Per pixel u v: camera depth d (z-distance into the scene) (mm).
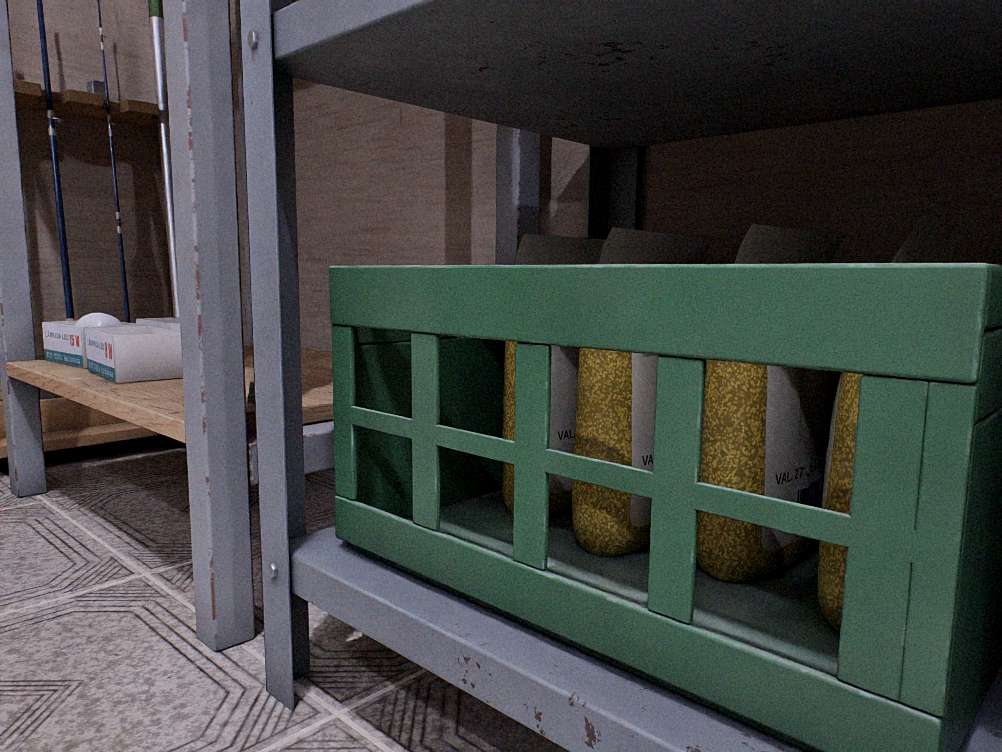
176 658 560
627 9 349
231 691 516
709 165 684
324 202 1123
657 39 392
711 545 423
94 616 627
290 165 486
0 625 609
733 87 489
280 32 431
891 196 581
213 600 561
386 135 1005
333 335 470
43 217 1237
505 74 464
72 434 1110
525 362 358
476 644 366
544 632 376
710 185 685
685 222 707
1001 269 239
